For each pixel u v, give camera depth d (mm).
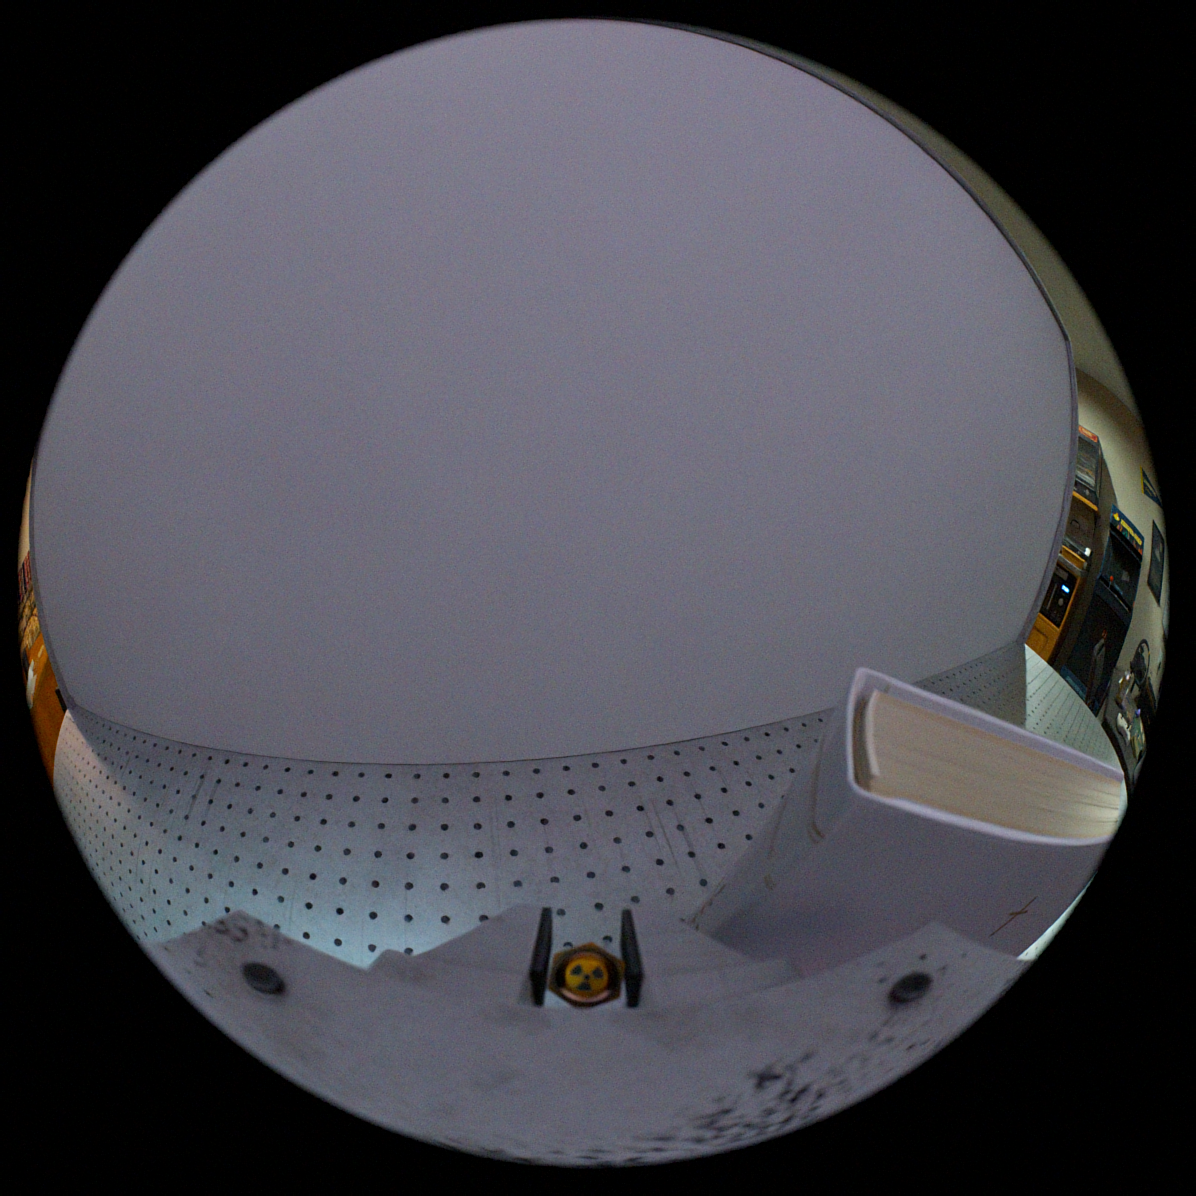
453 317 166
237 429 158
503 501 220
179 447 147
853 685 74
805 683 361
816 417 232
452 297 161
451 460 203
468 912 198
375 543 213
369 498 201
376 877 206
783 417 229
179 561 178
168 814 167
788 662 339
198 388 136
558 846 254
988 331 211
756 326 197
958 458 277
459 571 234
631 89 96
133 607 174
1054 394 270
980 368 232
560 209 146
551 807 284
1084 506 1129
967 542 337
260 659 227
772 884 66
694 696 329
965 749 57
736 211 157
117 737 191
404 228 134
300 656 234
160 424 133
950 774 52
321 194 103
